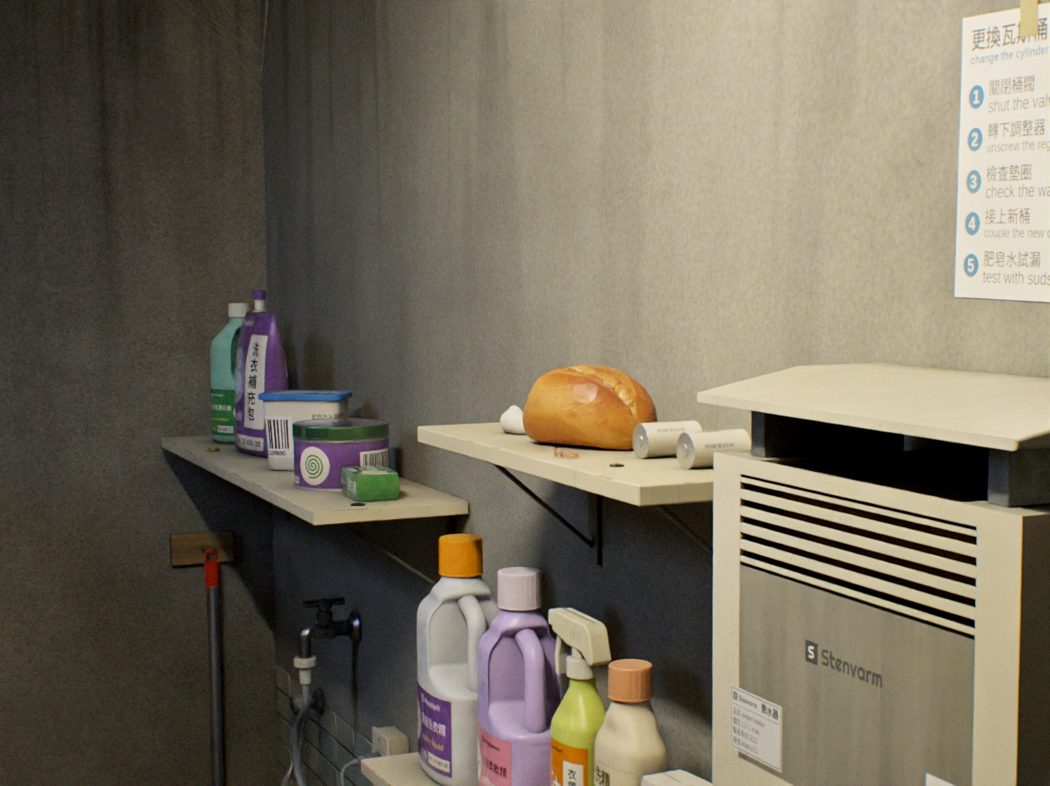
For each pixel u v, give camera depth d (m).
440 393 2.334
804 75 1.458
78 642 3.095
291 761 3.179
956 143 1.271
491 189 2.127
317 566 2.948
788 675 1.218
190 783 3.205
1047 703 0.995
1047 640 0.991
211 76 3.099
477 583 1.993
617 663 1.603
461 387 2.258
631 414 1.599
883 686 1.110
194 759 3.204
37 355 3.019
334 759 2.903
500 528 2.153
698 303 1.649
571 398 1.608
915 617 1.074
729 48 1.572
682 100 1.660
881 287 1.368
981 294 1.250
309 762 3.055
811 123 1.451
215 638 3.097
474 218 2.185
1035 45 1.184
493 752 1.820
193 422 3.144
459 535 2.019
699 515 1.667
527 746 1.790
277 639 3.230
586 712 1.682
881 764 1.116
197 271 3.121
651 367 1.747
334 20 2.705
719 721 1.315
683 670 1.713
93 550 3.090
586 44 1.854
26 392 3.017
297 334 2.997
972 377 1.196
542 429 1.641
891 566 1.095
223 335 2.953
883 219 1.361
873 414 1.098
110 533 3.100
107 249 3.051
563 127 1.919
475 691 1.949
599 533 1.875
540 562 2.039
